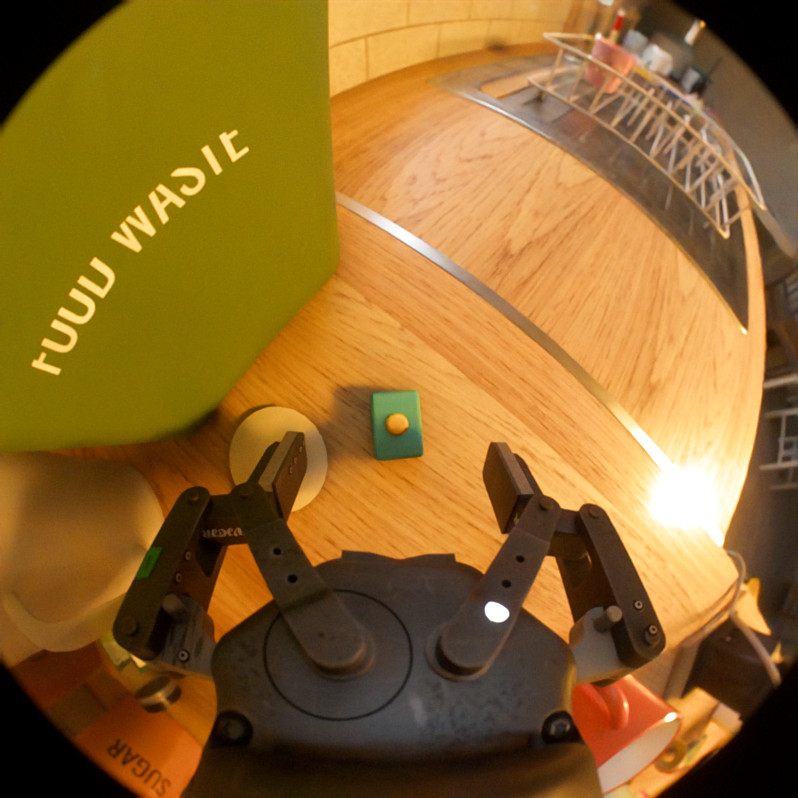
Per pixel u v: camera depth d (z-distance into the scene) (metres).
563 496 0.162
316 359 0.172
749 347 0.190
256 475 0.101
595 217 0.201
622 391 0.174
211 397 0.147
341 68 0.197
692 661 0.121
